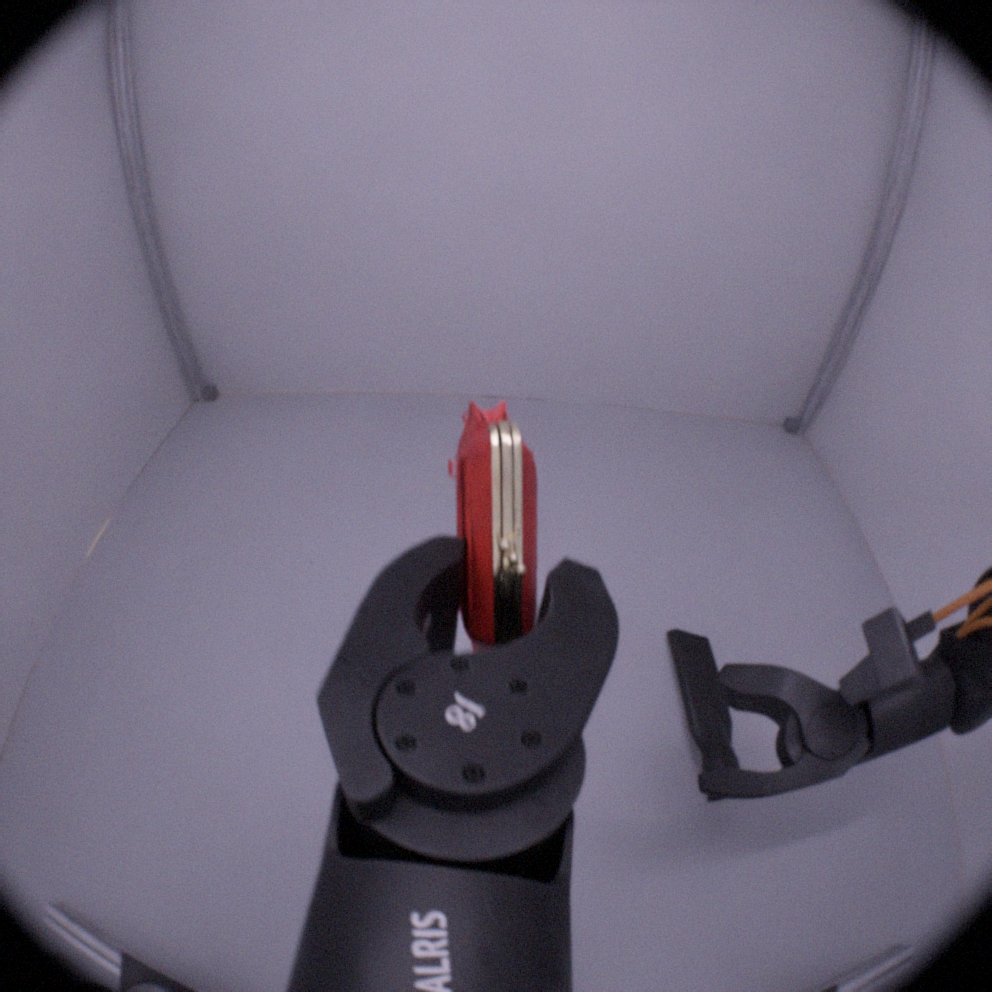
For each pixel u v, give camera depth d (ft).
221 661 1.480
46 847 0.707
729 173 1.629
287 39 1.182
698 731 1.296
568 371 2.600
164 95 1.251
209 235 1.939
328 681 0.321
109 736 1.151
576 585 0.514
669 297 2.191
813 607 1.722
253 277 2.165
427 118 1.573
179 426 2.525
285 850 1.022
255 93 1.376
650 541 1.997
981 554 1.139
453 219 1.964
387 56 1.321
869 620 0.578
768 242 1.857
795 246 1.836
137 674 1.369
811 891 0.849
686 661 1.511
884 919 0.648
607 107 1.486
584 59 1.316
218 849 0.970
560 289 2.223
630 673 1.547
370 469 2.272
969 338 1.165
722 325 2.270
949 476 1.376
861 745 0.635
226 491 2.125
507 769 0.272
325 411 2.625
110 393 1.864
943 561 1.384
